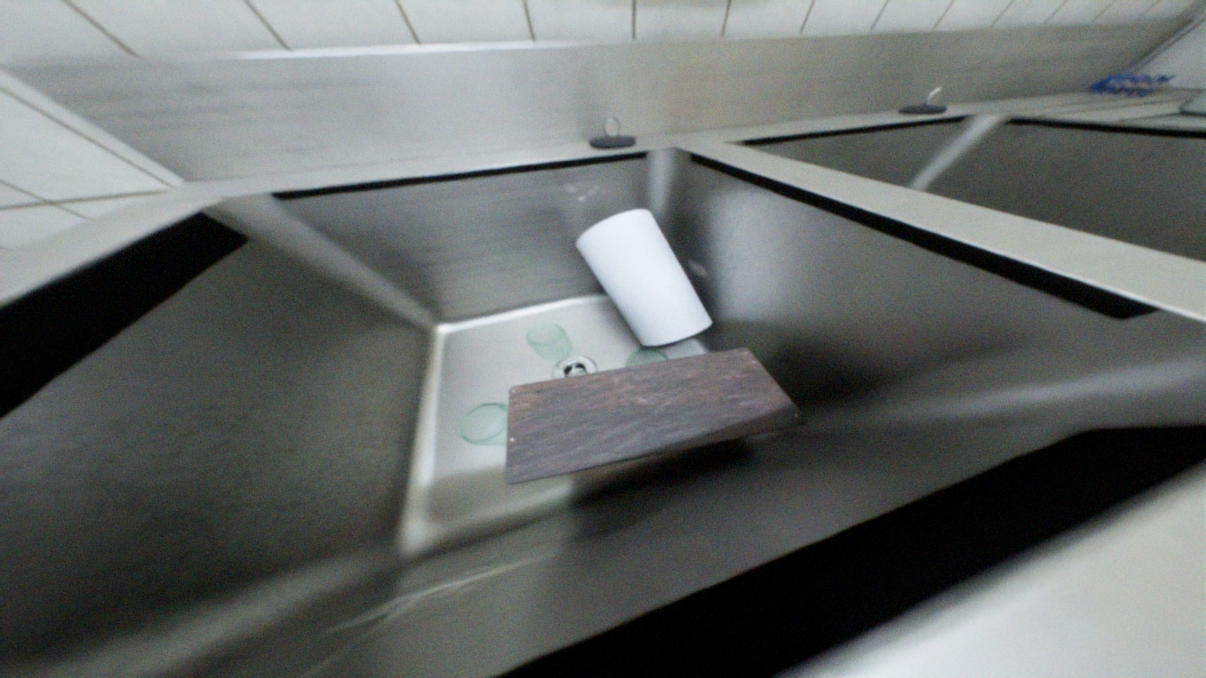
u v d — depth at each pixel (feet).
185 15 0.653
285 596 0.545
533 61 0.854
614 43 0.869
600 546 0.403
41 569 0.355
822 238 0.609
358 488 0.790
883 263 0.517
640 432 0.655
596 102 0.999
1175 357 0.286
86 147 0.795
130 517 0.430
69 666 0.346
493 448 1.048
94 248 0.522
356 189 0.826
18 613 0.333
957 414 0.462
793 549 0.237
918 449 0.401
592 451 0.627
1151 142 0.954
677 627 0.185
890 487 0.302
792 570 0.208
